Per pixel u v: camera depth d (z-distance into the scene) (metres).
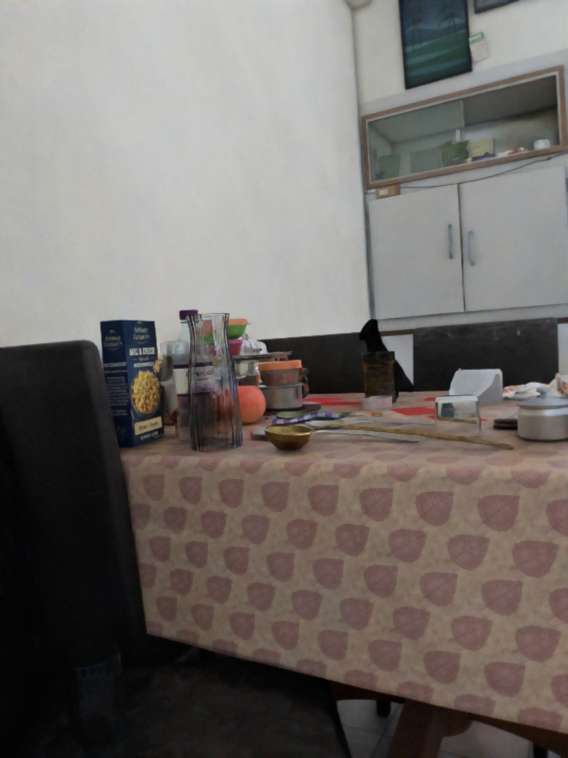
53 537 0.851
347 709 1.357
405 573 0.644
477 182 2.764
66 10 1.303
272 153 2.170
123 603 0.810
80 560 0.834
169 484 0.801
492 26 2.688
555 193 2.605
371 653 0.674
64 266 1.283
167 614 0.831
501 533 0.590
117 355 0.905
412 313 2.969
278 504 0.717
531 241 2.673
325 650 0.703
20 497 0.774
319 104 2.581
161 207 1.587
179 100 1.672
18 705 0.666
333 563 0.687
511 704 0.600
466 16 2.713
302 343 1.760
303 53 2.448
